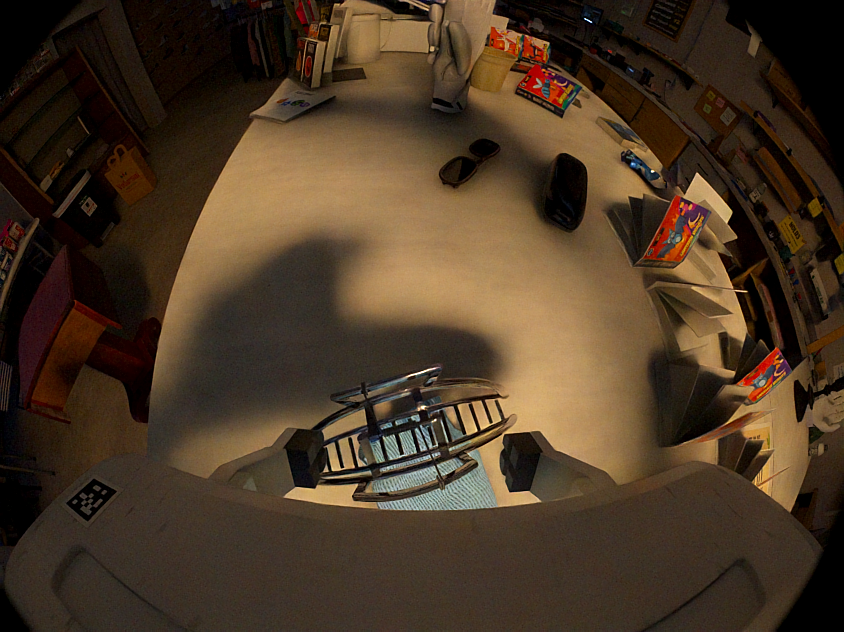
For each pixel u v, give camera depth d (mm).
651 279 243
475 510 52
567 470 72
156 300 1174
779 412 189
